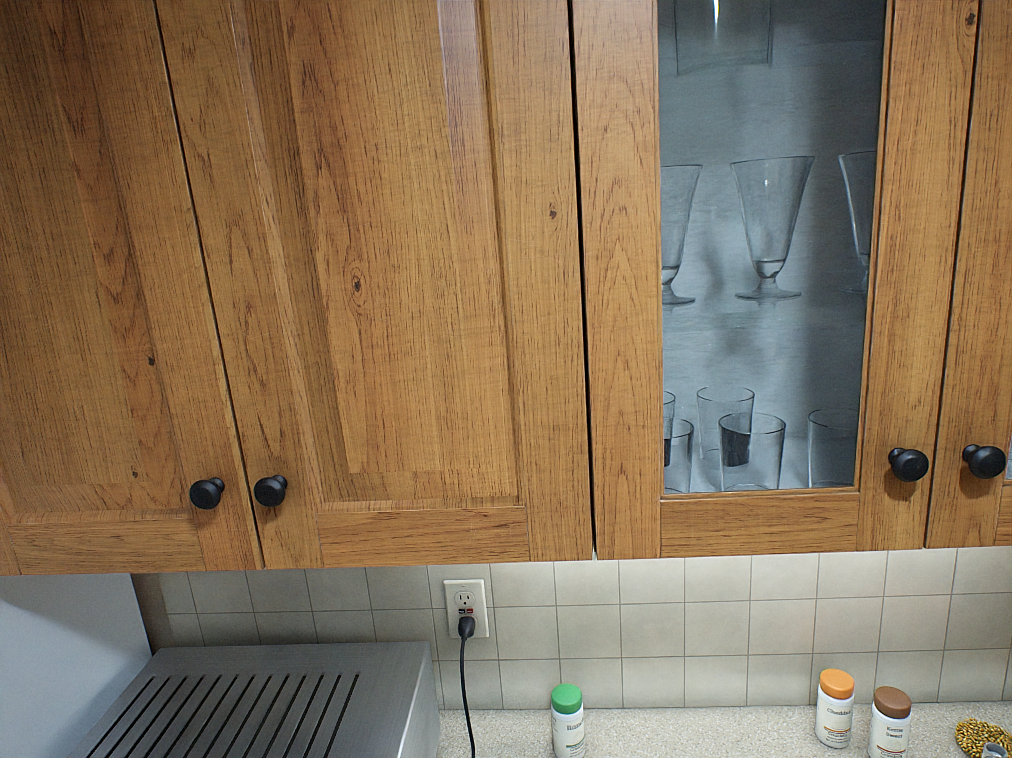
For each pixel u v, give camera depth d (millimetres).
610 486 678
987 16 538
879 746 972
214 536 727
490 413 670
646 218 602
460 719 1139
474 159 604
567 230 610
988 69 549
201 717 918
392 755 829
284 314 653
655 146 588
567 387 652
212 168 617
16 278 662
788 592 1051
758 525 679
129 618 1084
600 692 1129
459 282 632
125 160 620
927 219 585
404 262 630
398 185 611
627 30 560
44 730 895
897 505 662
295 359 668
